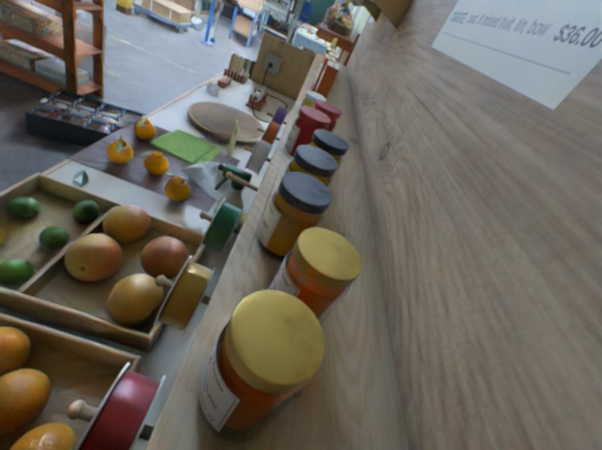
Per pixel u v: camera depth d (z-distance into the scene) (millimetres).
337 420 261
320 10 12243
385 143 635
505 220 259
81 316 512
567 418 168
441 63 516
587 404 162
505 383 207
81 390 473
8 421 381
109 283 618
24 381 402
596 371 164
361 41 1706
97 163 883
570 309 186
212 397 202
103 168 876
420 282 338
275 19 12480
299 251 264
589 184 204
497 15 401
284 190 335
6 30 2383
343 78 1602
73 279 597
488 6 434
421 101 535
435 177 393
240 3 6756
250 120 1479
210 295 690
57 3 2234
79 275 566
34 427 424
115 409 222
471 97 384
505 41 360
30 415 398
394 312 365
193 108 1339
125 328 522
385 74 867
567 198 215
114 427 217
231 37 7356
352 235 489
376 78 961
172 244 634
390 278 404
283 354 183
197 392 237
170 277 639
